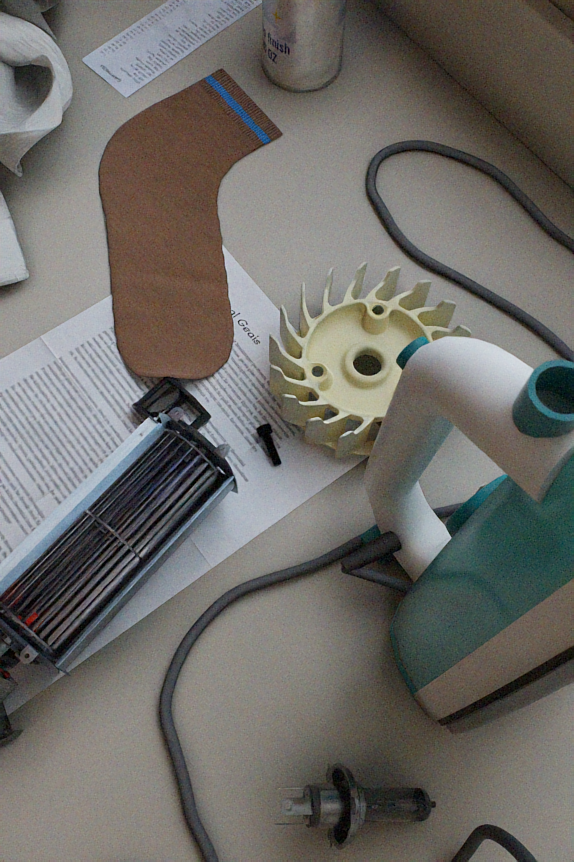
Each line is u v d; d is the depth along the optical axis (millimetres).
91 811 477
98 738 491
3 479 551
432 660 434
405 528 497
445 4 646
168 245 620
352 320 569
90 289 608
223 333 593
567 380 300
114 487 495
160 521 485
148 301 602
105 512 507
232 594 517
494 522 345
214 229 626
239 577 528
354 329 567
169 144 656
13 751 488
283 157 656
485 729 496
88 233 626
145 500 524
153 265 613
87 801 479
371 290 611
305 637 515
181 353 586
